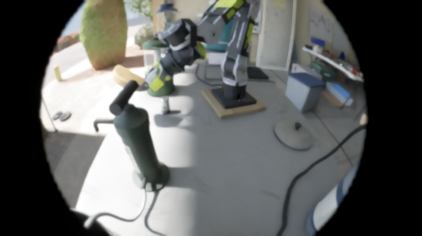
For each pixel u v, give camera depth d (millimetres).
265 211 266
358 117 1879
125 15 3357
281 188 310
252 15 445
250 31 472
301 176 331
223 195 307
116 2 2734
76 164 1097
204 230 239
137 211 260
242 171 360
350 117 1873
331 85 2782
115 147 407
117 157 377
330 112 1982
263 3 2652
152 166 291
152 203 282
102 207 247
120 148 406
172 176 345
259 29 3013
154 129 484
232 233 231
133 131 225
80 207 226
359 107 2230
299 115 566
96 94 2313
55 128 1424
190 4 2802
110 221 224
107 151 391
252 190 314
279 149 417
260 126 506
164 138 452
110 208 251
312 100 1880
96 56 3249
